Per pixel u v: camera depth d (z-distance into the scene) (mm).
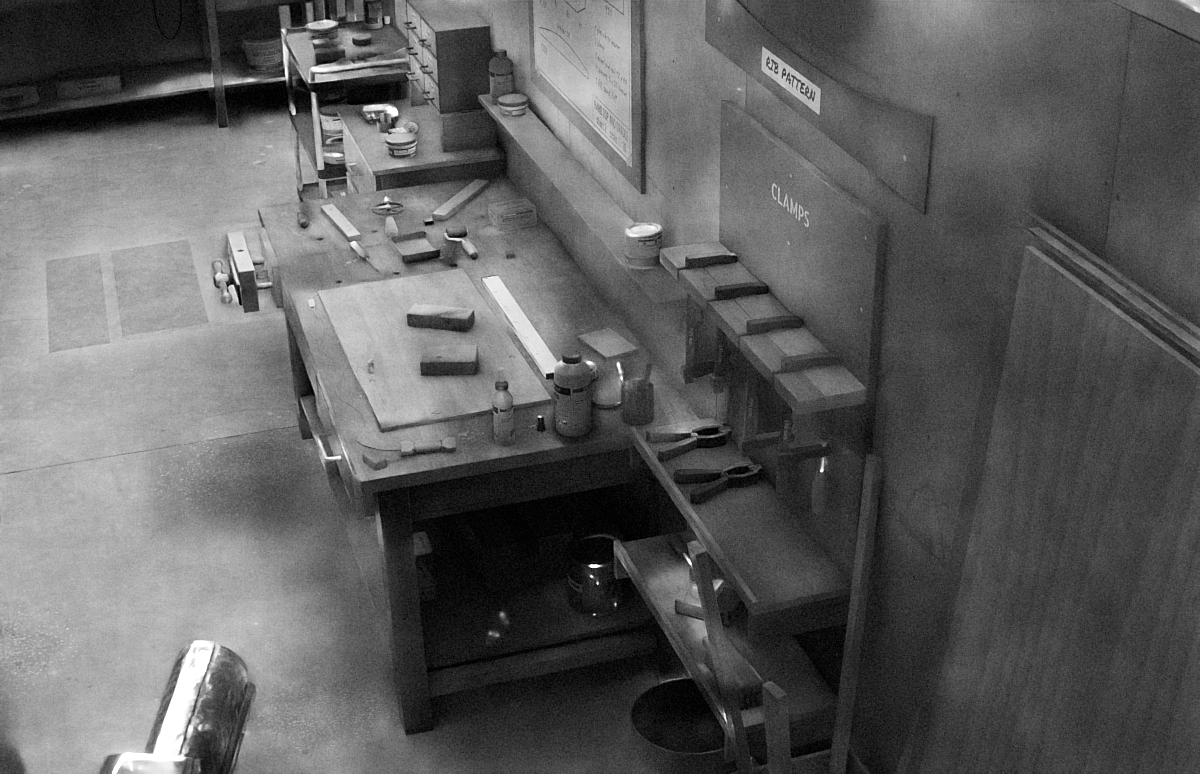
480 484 3723
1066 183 2174
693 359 3431
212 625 4375
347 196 5024
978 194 2411
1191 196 1910
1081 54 2080
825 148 2903
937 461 2695
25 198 7231
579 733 3978
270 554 4681
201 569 4613
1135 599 1978
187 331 5979
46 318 6101
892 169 2652
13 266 6548
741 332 3062
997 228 2375
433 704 4081
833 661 3228
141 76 8085
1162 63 1914
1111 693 2043
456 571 4324
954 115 2436
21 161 7674
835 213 2862
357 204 4963
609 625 4107
